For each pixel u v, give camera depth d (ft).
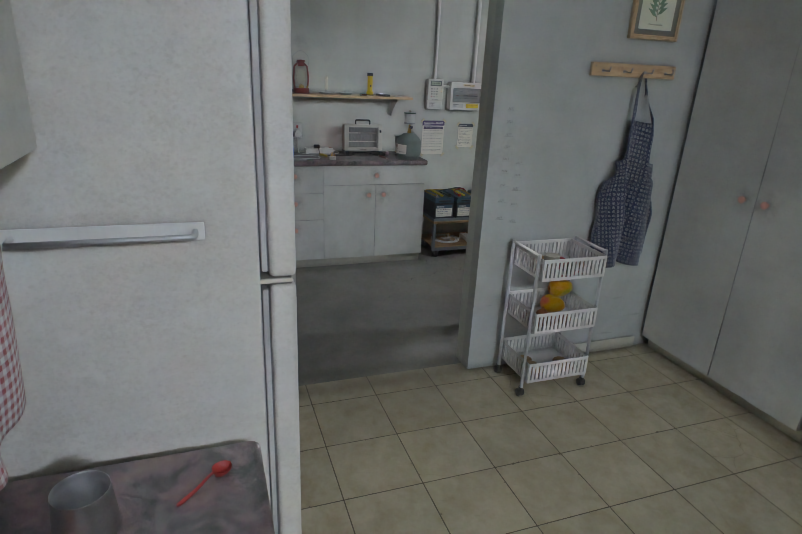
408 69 15.236
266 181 3.146
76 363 3.124
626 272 10.627
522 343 10.153
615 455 8.026
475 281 9.549
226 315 3.324
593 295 10.547
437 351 10.720
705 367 9.818
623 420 8.858
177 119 2.866
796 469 7.929
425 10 14.840
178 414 3.443
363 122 15.326
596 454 8.027
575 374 9.524
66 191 2.810
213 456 3.268
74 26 2.584
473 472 7.540
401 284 13.934
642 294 10.976
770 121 8.365
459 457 7.818
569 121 9.045
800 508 7.197
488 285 9.640
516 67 8.406
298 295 12.960
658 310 10.762
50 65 2.605
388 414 8.701
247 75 2.906
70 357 3.102
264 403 3.623
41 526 2.729
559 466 7.741
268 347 3.527
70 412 3.210
